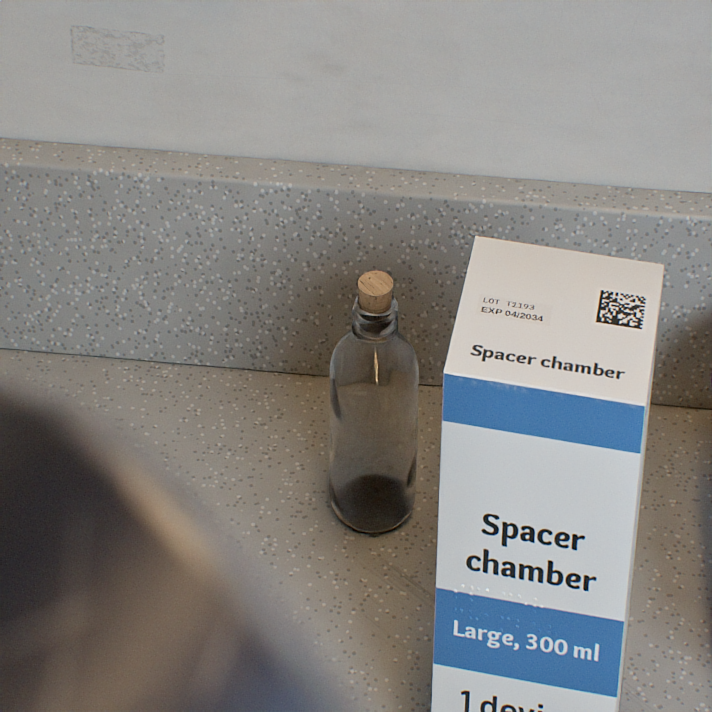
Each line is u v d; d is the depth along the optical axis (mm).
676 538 956
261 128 987
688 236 969
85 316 1025
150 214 992
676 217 965
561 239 977
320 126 983
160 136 994
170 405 1014
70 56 977
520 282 779
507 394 742
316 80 971
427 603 925
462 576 788
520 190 976
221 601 113
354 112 977
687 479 983
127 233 999
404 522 960
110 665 110
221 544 115
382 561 943
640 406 733
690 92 955
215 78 976
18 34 974
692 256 975
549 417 743
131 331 1027
